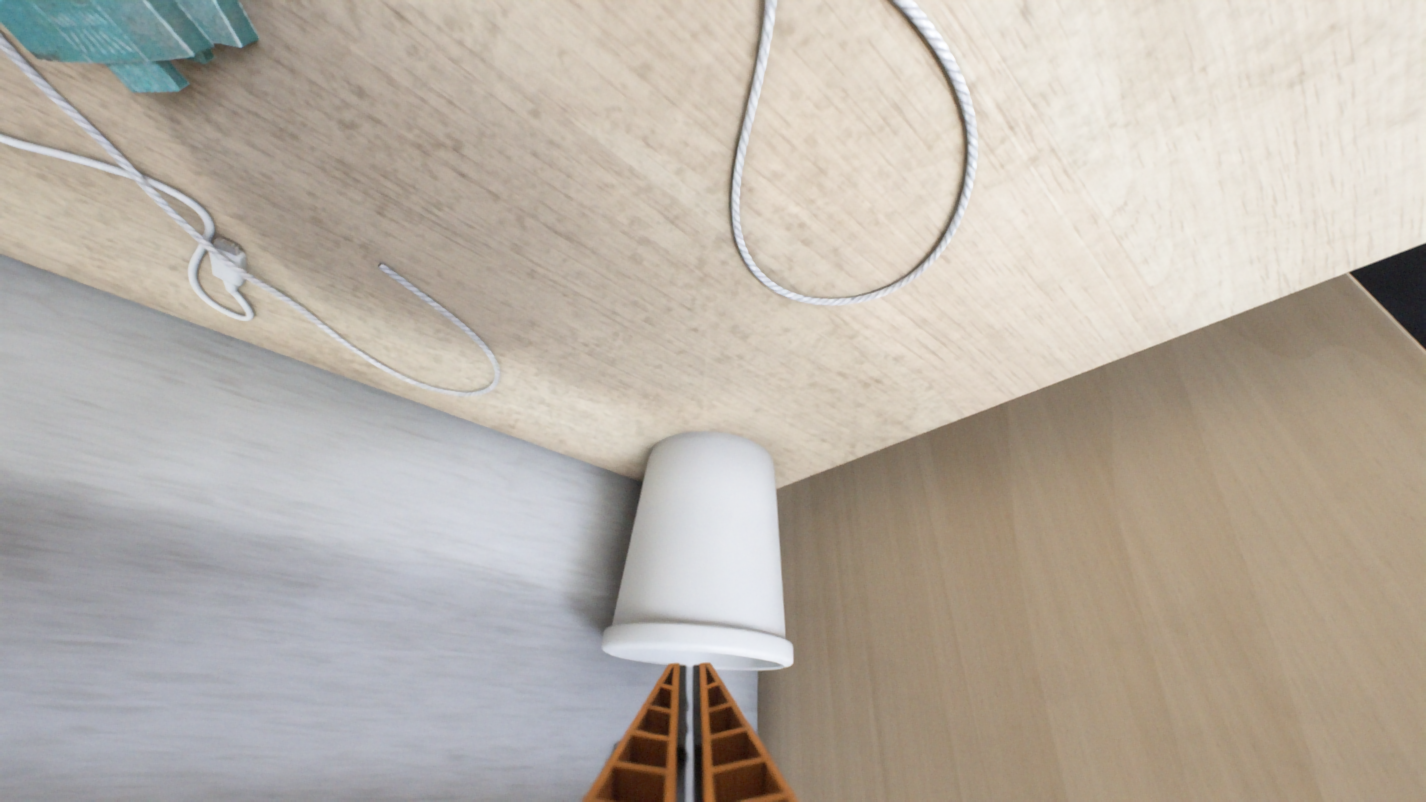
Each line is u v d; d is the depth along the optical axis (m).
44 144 0.197
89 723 0.217
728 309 0.251
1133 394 0.303
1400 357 0.225
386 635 0.294
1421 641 0.192
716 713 0.111
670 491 0.337
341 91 0.171
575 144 0.182
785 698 0.418
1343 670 0.204
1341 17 0.136
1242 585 0.236
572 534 0.394
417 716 0.288
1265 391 0.256
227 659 0.250
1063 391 0.337
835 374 0.291
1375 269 0.276
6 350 0.245
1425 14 0.134
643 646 0.277
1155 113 0.160
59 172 0.208
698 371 0.298
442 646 0.310
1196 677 0.236
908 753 0.324
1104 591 0.276
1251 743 0.215
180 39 0.133
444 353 0.300
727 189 0.193
